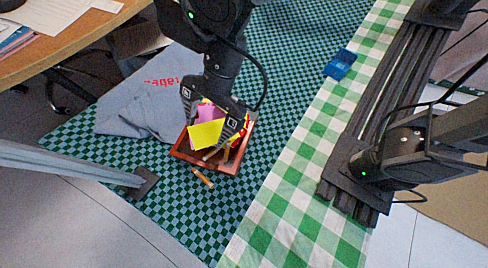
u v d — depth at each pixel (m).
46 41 0.631
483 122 0.201
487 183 1.205
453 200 1.161
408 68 0.547
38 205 1.124
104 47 1.644
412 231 1.089
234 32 0.216
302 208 0.409
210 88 0.283
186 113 0.369
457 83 0.241
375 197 0.389
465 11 0.605
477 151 0.226
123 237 1.050
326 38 0.645
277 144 0.473
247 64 0.592
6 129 1.311
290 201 0.415
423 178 0.277
